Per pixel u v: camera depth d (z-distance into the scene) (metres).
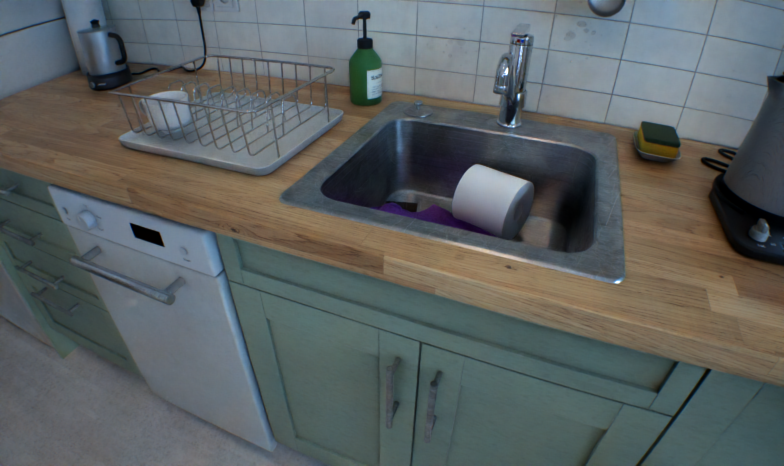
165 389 1.205
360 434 0.937
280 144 0.825
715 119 0.852
